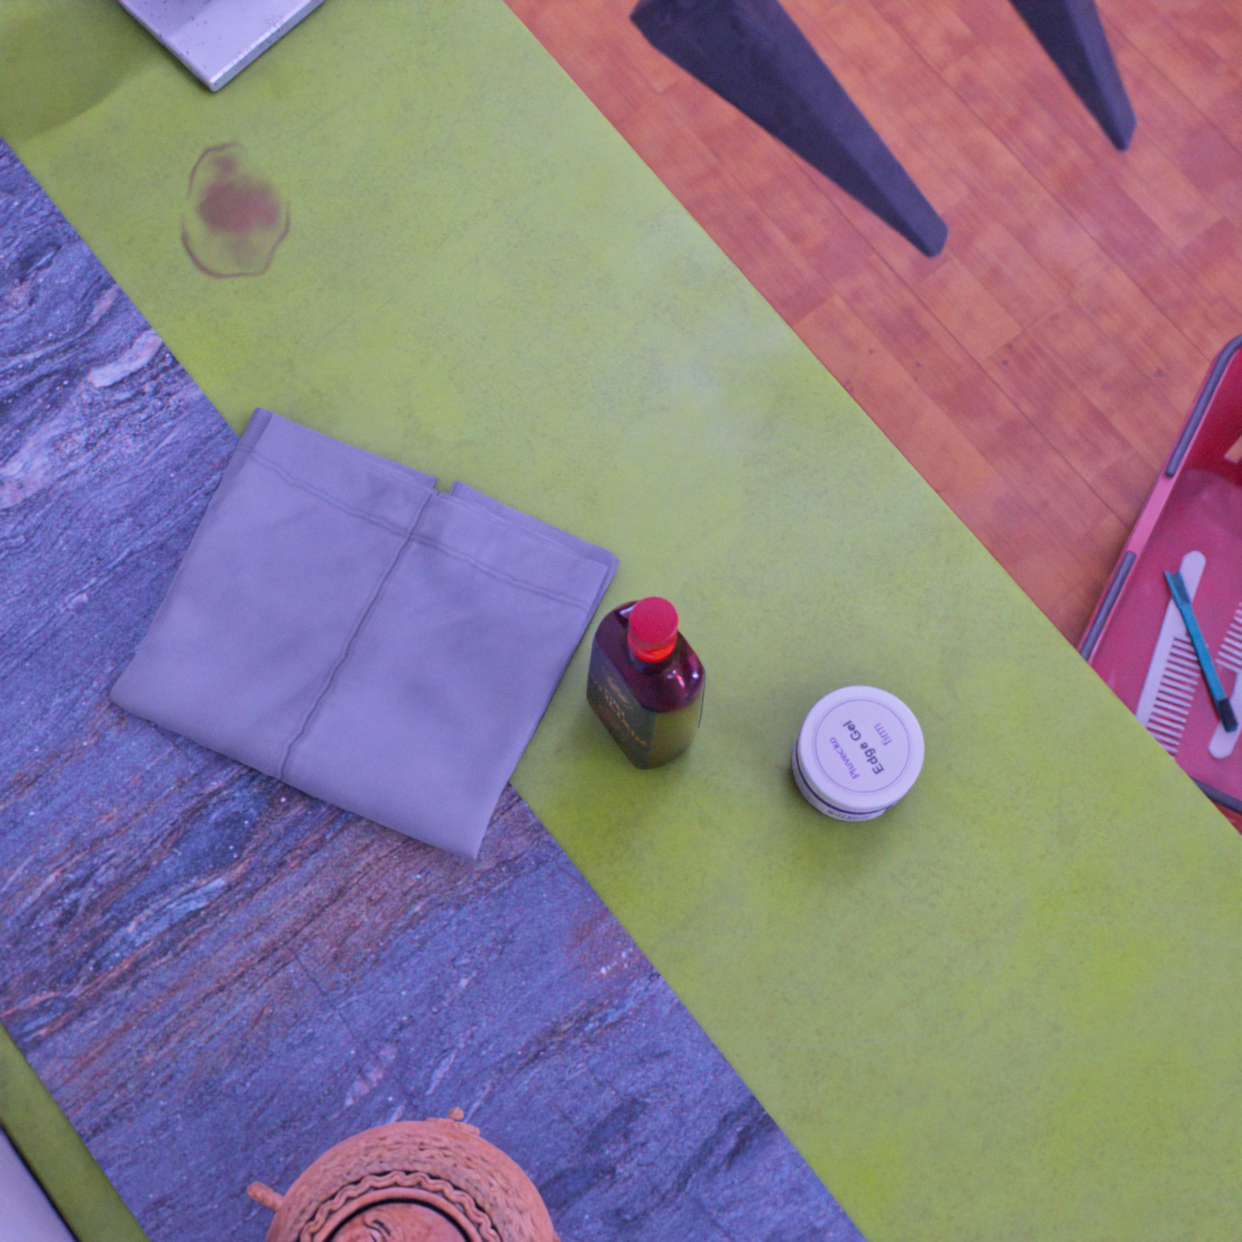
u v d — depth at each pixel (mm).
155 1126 859
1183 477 1906
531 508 945
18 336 967
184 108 1006
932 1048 873
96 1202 851
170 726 899
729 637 927
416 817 881
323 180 995
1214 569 1879
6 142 1000
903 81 2035
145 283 978
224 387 962
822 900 891
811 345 1948
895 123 2021
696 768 909
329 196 993
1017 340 1951
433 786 888
